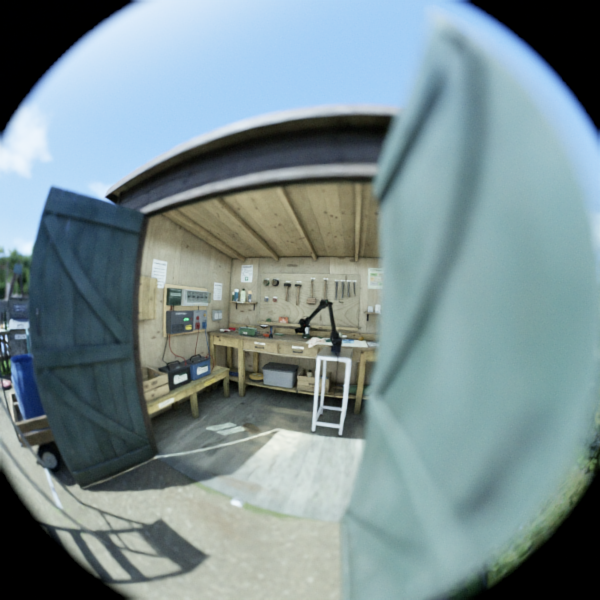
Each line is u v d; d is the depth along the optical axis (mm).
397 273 610
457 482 177
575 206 50
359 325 2950
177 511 722
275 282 3248
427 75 191
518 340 149
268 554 551
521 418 115
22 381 399
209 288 2908
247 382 2826
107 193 1233
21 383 387
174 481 995
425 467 283
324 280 3070
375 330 2894
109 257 970
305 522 833
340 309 3007
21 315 1156
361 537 399
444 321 332
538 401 98
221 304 3230
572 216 58
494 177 165
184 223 2010
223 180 1037
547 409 81
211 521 728
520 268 149
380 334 774
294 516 885
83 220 741
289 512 917
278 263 3258
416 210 447
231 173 1023
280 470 1366
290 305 3184
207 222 2153
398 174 541
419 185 410
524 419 110
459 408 243
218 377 2480
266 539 668
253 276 3356
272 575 395
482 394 198
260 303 3301
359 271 2965
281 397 2875
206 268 2808
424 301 390
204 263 2755
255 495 1051
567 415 51
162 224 1928
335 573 410
